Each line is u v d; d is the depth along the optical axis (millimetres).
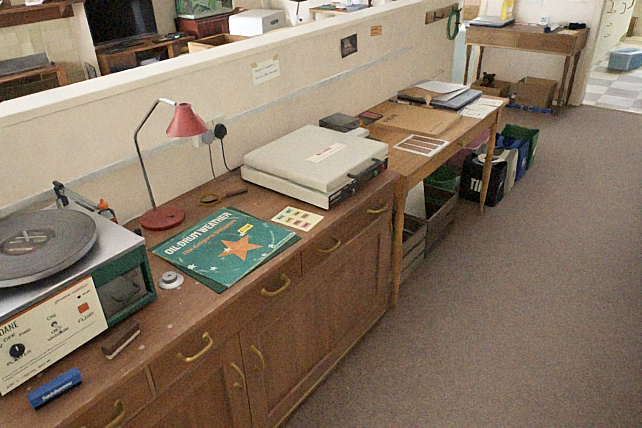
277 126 2188
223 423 1518
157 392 1240
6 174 1349
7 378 1044
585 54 4669
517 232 2984
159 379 1232
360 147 1875
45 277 1097
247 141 2064
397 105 2765
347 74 2474
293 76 2176
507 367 2097
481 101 2776
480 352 2173
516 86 5183
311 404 1966
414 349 2200
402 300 2485
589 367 2083
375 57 2665
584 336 2236
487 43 4758
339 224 1723
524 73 5095
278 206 1741
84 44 4588
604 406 1917
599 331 2260
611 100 5011
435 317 2372
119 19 4905
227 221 1646
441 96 2737
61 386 1046
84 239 1159
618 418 1870
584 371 2066
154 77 1617
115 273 1186
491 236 2956
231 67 1877
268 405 1710
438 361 2136
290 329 1668
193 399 1368
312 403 1970
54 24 4313
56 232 1190
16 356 1026
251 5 6513
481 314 2380
